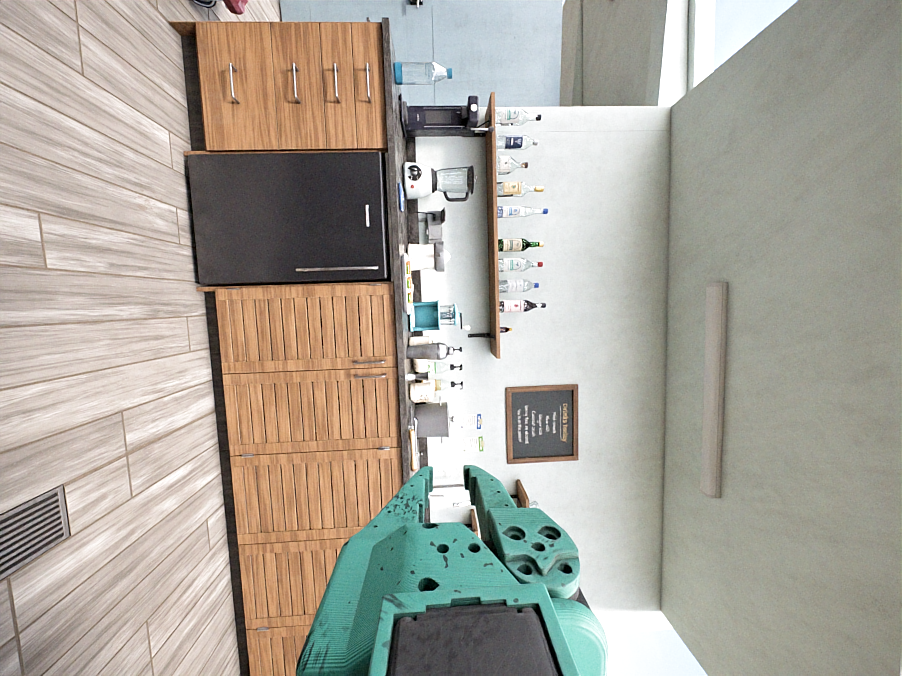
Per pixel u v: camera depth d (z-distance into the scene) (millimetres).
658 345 2059
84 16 933
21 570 750
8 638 723
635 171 1966
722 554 1697
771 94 1370
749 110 1468
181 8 1308
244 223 1286
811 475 1274
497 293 1768
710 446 1680
